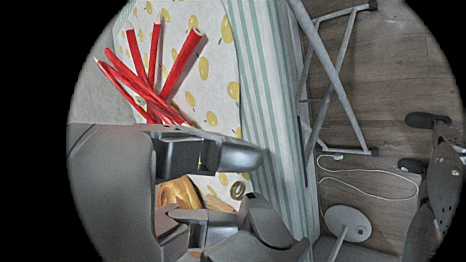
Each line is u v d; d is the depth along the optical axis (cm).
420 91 67.7
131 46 16.9
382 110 80.4
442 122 60.4
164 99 19.8
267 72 11.3
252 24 10.5
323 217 128.2
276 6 10.9
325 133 103.2
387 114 79.7
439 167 31.7
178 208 11.8
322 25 81.8
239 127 14.5
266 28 10.5
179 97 19.0
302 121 73.7
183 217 10.7
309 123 104.8
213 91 14.8
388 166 87.8
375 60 74.3
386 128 82.2
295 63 89.7
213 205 21.0
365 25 70.9
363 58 77.0
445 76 58.8
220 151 10.3
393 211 93.9
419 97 68.8
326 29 81.5
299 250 6.1
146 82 19.2
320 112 51.5
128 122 36.1
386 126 81.8
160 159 7.6
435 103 65.4
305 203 16.2
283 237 6.7
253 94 12.6
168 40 16.5
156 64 19.8
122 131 5.1
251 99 12.9
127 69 18.2
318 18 78.8
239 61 12.2
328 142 104.1
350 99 87.8
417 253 36.1
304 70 65.0
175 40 15.8
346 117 92.4
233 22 11.3
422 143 74.2
